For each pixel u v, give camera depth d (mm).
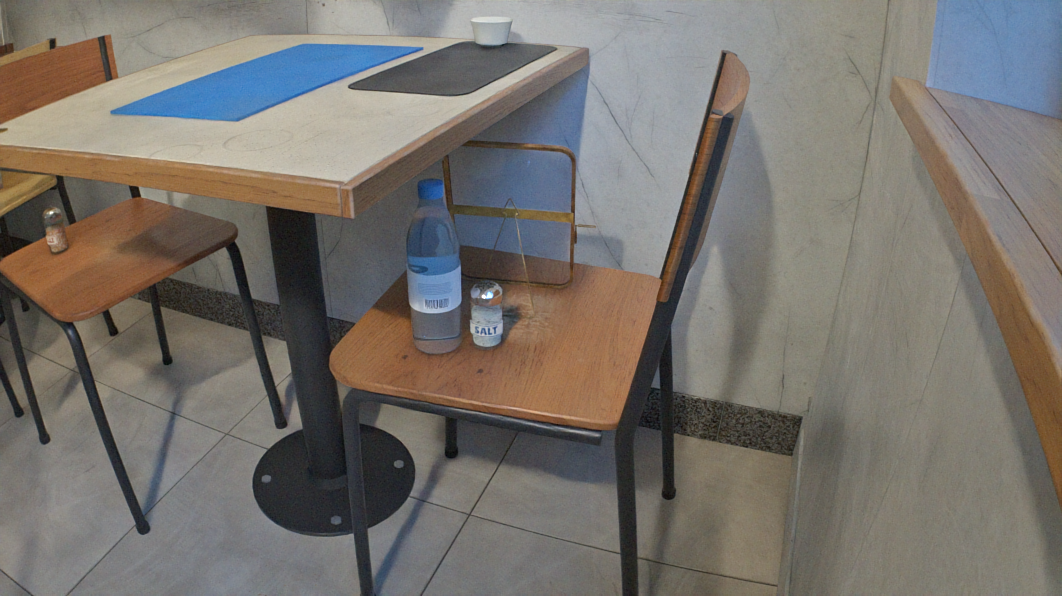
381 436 1436
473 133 799
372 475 1331
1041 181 424
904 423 584
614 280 1097
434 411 852
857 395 858
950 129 524
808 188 1181
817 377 1332
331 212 599
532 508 1290
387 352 910
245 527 1197
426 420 1502
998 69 652
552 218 981
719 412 1427
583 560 1182
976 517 353
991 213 358
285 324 1142
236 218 1627
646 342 743
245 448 1386
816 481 1048
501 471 1375
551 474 1372
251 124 753
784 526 1247
